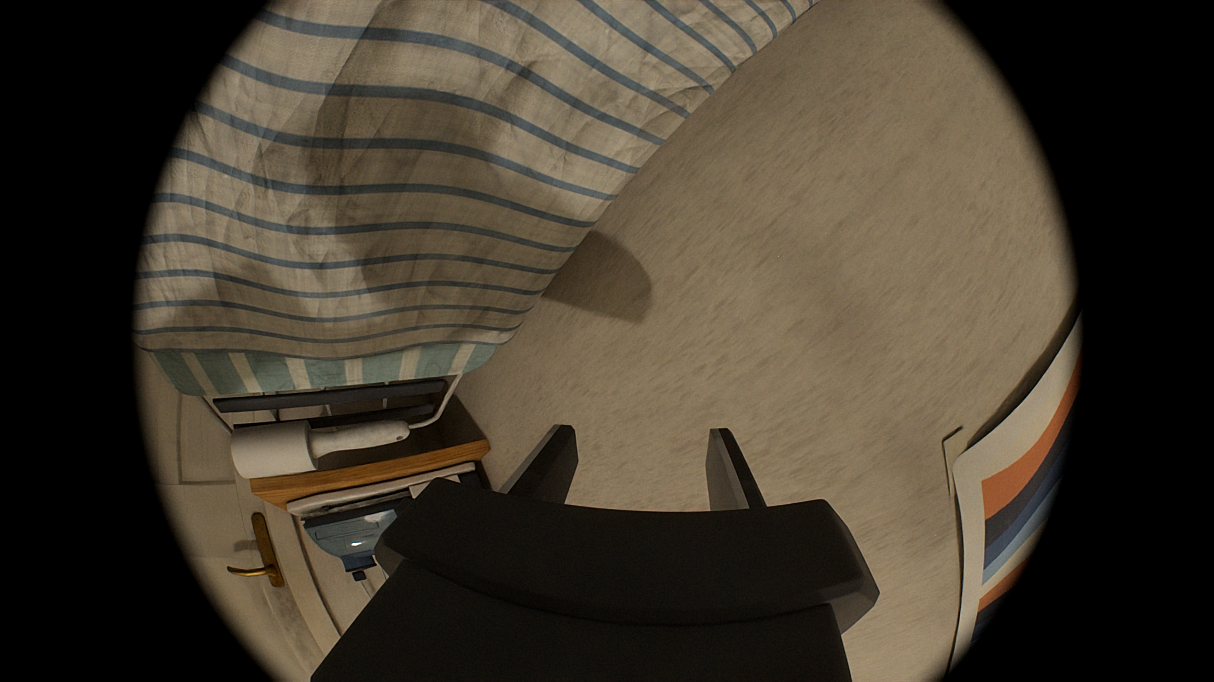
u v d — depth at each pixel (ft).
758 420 0.598
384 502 1.002
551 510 0.174
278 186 0.182
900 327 0.386
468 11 0.166
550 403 1.065
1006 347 0.184
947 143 0.220
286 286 0.297
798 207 0.513
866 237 0.421
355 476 0.861
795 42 0.402
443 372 0.823
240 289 0.217
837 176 0.441
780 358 0.566
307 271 0.314
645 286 0.785
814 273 0.507
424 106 0.251
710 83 0.381
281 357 0.380
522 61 0.263
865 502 0.411
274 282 0.272
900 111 0.285
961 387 0.277
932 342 0.333
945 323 0.309
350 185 0.271
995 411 0.199
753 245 0.591
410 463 1.080
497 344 0.819
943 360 0.314
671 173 0.710
